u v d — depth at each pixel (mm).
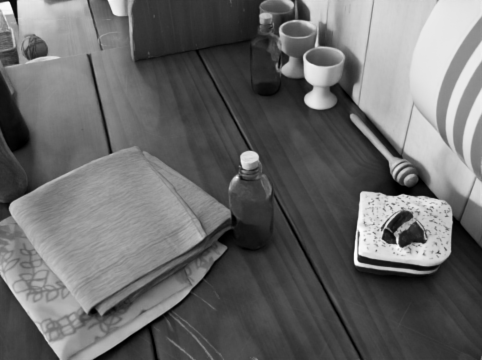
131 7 696
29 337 427
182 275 454
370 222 455
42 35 1067
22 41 962
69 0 1187
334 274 465
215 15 741
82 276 428
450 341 415
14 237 473
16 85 707
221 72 720
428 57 162
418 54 167
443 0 156
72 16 1128
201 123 635
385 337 418
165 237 460
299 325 428
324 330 424
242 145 602
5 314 443
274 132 618
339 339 418
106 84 704
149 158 572
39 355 415
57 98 682
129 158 545
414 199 474
